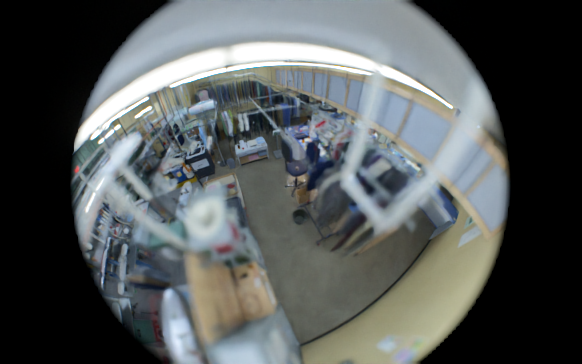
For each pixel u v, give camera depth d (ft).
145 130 11.917
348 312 5.239
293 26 1.009
